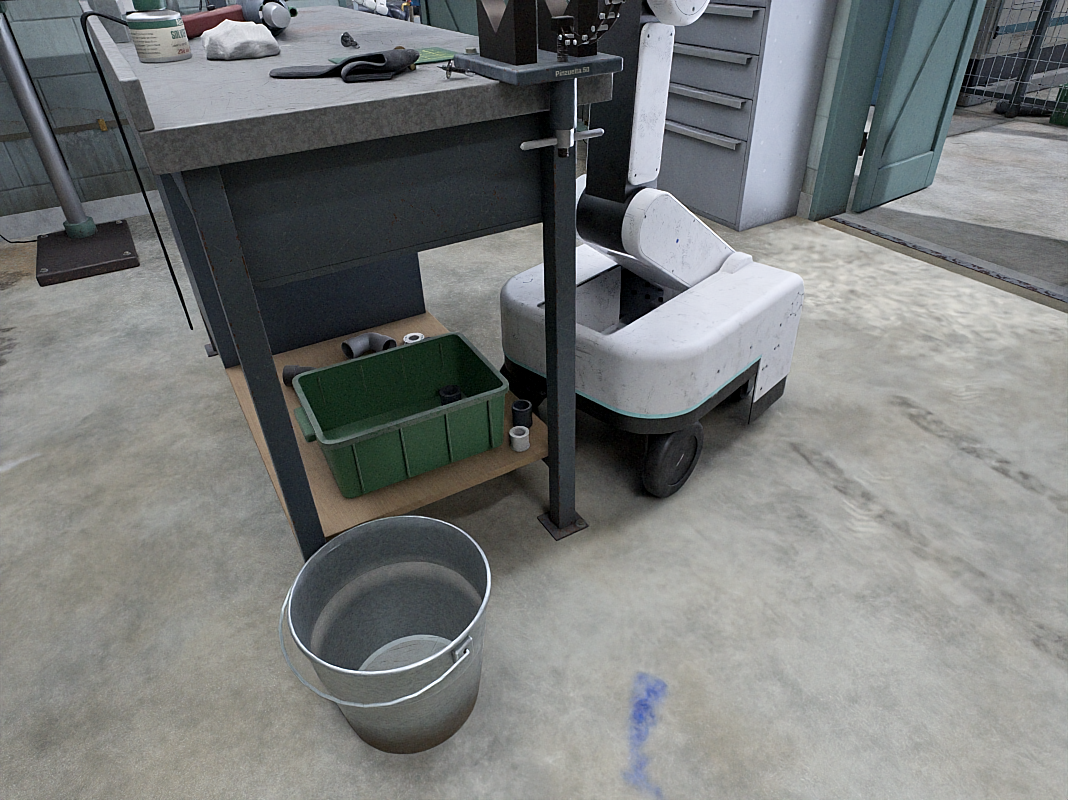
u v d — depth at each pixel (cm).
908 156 294.1
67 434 178.0
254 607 130.2
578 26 87.8
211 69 103.0
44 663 121.6
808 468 157.7
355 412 143.9
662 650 119.7
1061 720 107.1
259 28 110.2
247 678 117.8
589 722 109.3
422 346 144.5
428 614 121.3
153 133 71.5
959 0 264.4
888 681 113.5
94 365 206.6
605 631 123.3
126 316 232.9
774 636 121.3
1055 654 116.6
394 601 119.3
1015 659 116.1
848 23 244.7
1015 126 396.8
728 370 143.4
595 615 126.2
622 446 166.5
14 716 113.4
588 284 157.6
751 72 247.8
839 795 99.1
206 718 112.0
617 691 113.6
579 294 156.5
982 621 122.5
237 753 107.0
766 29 236.8
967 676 113.8
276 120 76.8
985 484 151.5
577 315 159.1
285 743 108.1
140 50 109.2
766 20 235.6
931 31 263.0
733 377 146.6
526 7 83.3
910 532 140.5
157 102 83.4
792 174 277.4
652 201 128.6
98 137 296.1
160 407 186.9
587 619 125.5
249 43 108.9
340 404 141.4
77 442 175.0
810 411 175.8
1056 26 451.4
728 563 135.3
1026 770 101.1
